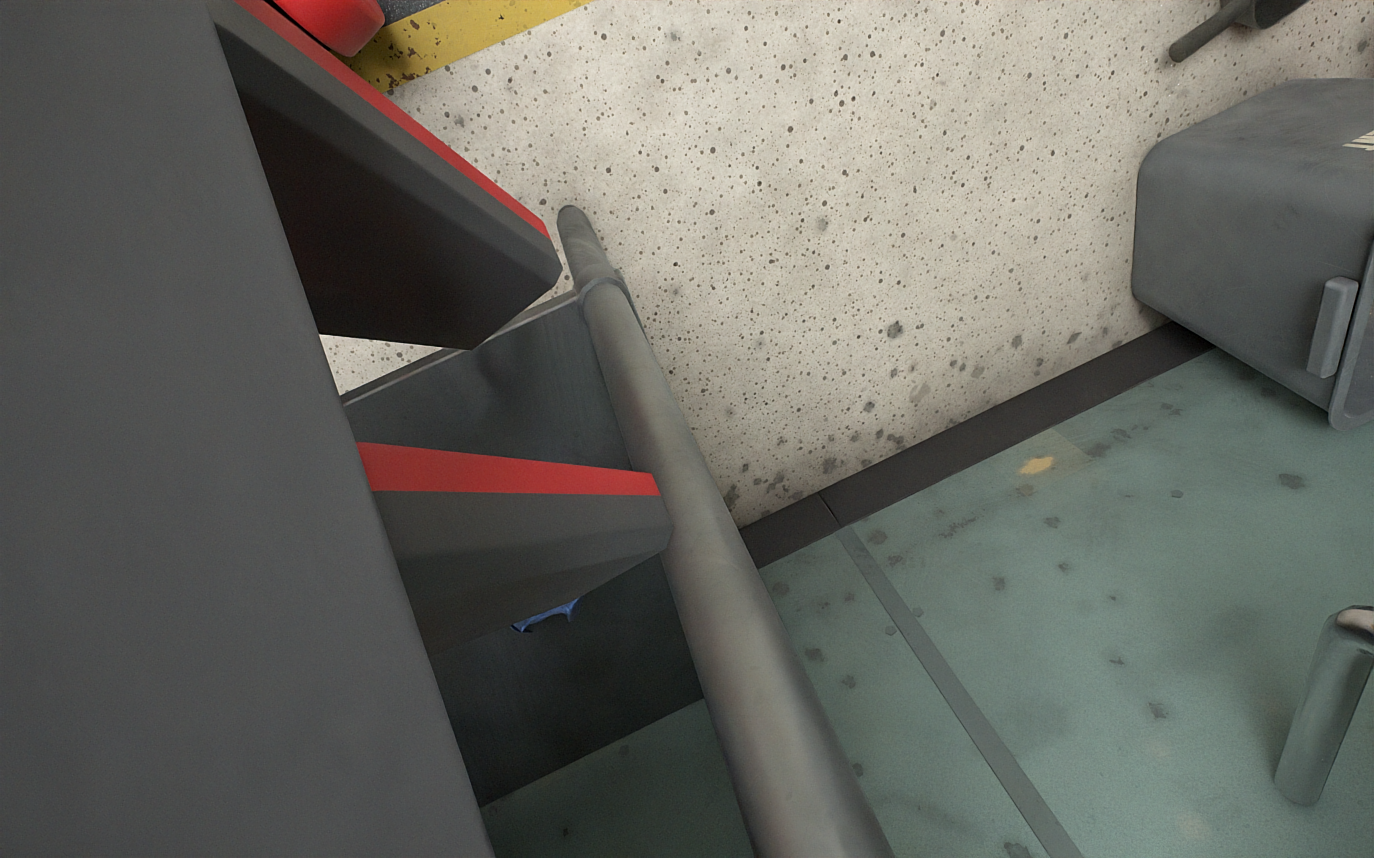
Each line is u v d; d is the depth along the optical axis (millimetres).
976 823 707
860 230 951
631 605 772
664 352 959
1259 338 921
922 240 984
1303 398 976
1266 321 901
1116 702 751
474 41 725
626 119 802
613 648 797
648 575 757
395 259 72
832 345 1029
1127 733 724
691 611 277
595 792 874
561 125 786
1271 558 816
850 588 985
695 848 780
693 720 906
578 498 63
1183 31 938
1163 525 896
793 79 831
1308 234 803
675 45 778
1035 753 739
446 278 80
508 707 797
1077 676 786
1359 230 746
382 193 63
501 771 846
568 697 815
